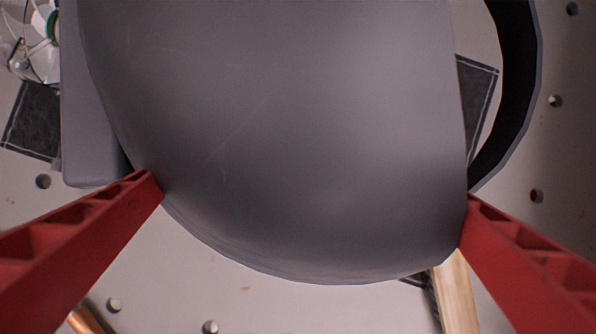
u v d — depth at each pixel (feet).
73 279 0.241
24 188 1.237
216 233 0.401
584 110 1.302
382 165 0.283
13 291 0.187
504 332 1.266
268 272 0.537
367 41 0.264
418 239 0.320
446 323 1.133
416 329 1.258
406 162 0.282
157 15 0.284
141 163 0.375
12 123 1.230
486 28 1.303
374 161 0.282
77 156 0.518
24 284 0.195
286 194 0.298
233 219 0.334
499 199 1.282
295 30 0.266
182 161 0.318
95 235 0.266
